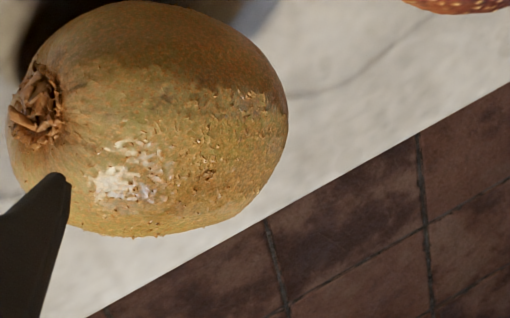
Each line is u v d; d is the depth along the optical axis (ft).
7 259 0.442
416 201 6.996
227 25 0.909
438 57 1.158
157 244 1.137
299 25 1.043
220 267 6.520
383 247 7.135
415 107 1.190
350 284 7.216
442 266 7.581
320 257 6.896
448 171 6.957
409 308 7.710
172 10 0.880
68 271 1.102
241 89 0.872
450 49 1.159
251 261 6.617
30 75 0.872
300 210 6.533
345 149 1.180
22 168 0.873
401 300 7.603
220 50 0.872
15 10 0.894
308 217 6.606
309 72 1.086
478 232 7.527
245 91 0.875
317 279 7.020
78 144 0.844
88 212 0.871
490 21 1.161
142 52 0.839
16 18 0.899
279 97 0.906
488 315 8.254
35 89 0.857
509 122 6.937
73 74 0.840
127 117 0.834
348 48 1.090
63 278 1.105
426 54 1.147
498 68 1.213
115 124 0.835
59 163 0.851
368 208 6.816
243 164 0.890
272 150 0.908
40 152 0.861
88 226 0.890
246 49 0.895
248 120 0.879
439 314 7.933
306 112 1.118
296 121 1.120
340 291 7.213
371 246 7.068
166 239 1.139
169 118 0.840
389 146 1.212
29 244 0.468
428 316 7.889
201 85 0.852
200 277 6.493
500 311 8.299
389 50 1.118
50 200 0.529
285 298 7.014
